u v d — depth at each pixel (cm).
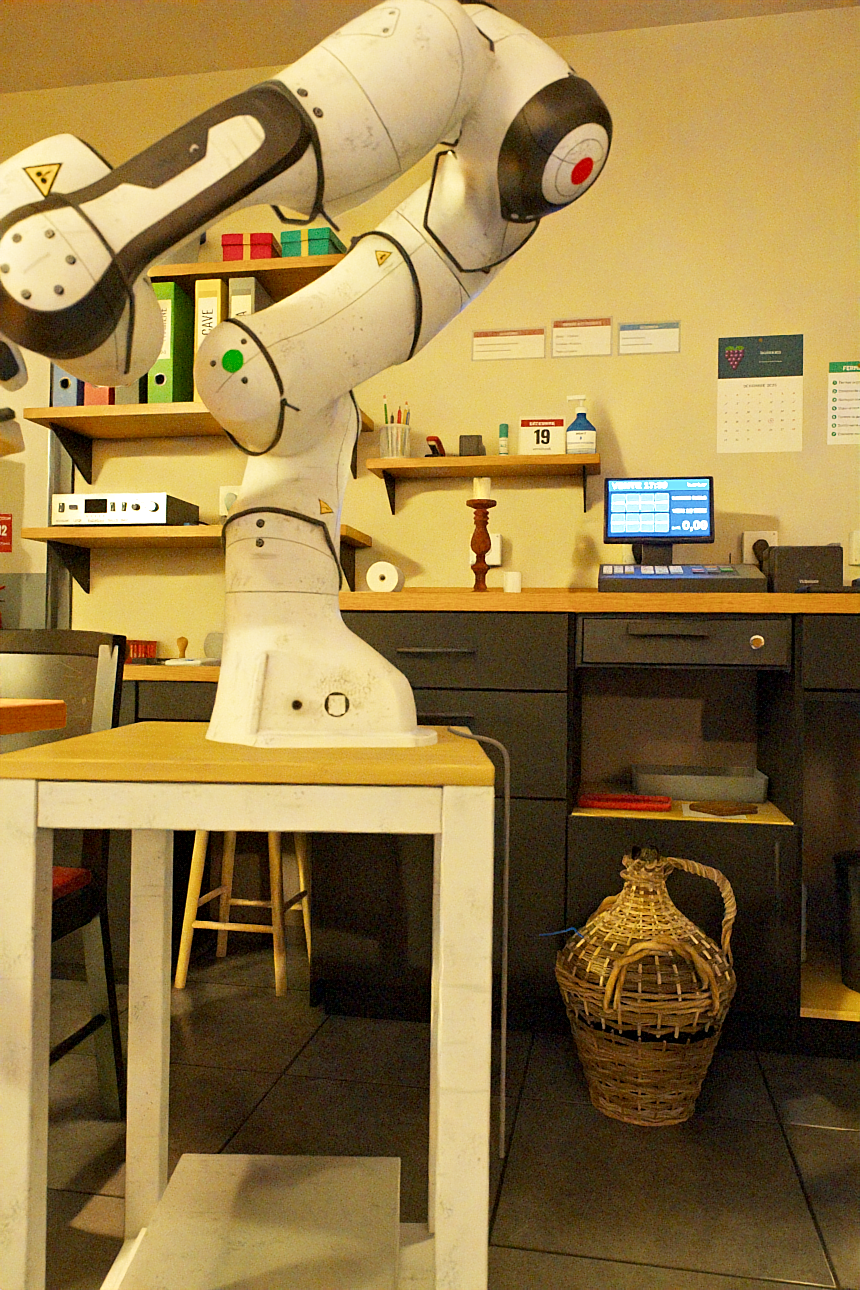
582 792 242.6
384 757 81.3
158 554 288.7
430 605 214.3
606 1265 134.0
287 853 278.2
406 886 214.6
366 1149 164.5
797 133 256.6
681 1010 167.8
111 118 293.2
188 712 235.4
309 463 98.7
